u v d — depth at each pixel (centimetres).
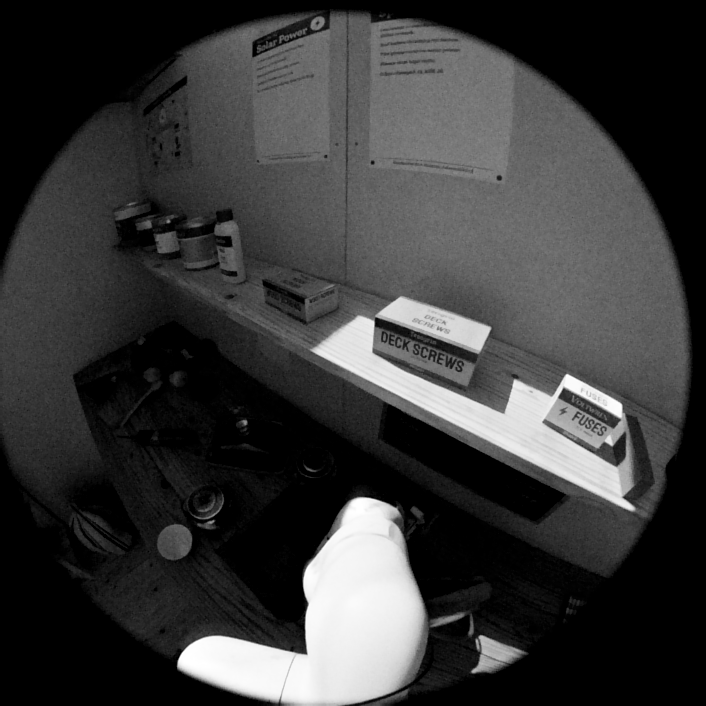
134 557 116.1
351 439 83.0
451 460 59.1
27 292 75.2
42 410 94.2
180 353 112.6
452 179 33.7
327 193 47.4
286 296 43.8
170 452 78.0
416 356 33.9
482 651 36.5
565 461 23.5
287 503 61.2
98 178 81.7
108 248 99.6
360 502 34.4
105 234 95.8
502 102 23.7
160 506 63.8
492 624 41.3
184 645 83.3
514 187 29.1
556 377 33.9
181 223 60.4
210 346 115.0
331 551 22.0
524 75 19.6
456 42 21.2
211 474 73.4
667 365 23.8
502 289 37.1
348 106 35.8
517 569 50.9
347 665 10.1
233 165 58.1
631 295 24.9
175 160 72.2
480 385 32.9
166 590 105.5
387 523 26.2
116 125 74.7
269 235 62.5
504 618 41.8
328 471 66.7
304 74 35.8
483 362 36.5
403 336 33.6
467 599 40.6
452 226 37.3
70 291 92.3
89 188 80.7
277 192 54.4
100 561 108.0
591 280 28.1
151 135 74.6
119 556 114.1
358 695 9.0
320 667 10.6
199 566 52.8
